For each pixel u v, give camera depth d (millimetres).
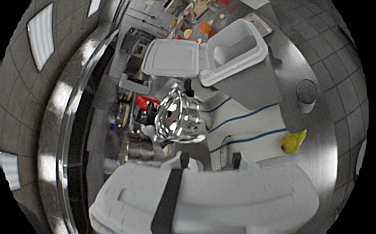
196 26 890
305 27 455
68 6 626
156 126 503
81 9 1142
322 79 419
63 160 1069
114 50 3240
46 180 768
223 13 600
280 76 288
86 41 2149
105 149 2314
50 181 842
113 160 2346
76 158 1738
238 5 479
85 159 1977
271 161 266
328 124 120
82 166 1860
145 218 53
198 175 94
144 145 935
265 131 311
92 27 2418
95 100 2579
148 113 452
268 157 278
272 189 57
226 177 85
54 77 1497
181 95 469
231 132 425
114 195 70
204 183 83
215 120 508
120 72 3297
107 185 79
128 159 784
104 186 78
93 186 1843
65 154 1133
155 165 887
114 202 63
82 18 1475
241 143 377
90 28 2319
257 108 354
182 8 2249
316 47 408
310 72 183
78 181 1574
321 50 356
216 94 536
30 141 701
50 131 1209
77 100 1530
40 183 595
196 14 912
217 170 428
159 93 1172
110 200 63
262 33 347
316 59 448
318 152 136
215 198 67
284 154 235
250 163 104
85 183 1738
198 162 478
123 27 3211
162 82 1183
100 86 2764
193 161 476
